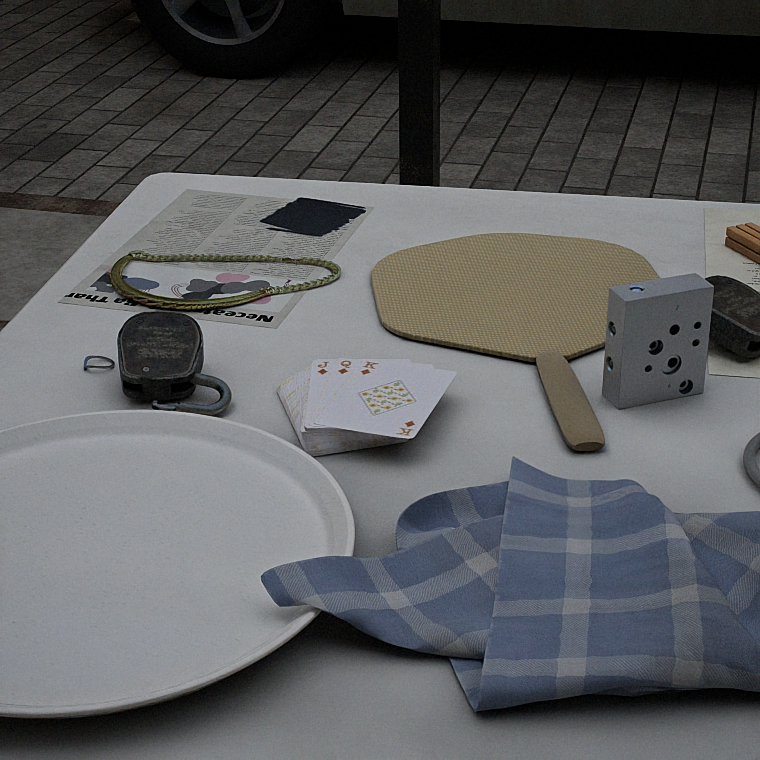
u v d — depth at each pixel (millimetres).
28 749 638
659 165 3399
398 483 828
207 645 684
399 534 755
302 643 701
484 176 3337
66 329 1011
